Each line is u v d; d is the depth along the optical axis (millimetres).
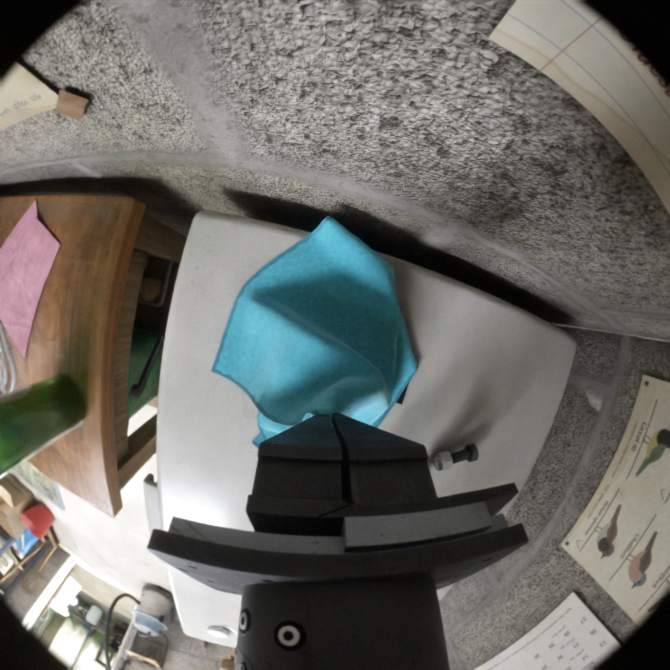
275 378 226
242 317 251
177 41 54
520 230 170
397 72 72
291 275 254
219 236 243
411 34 50
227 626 328
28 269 203
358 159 156
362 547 52
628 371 244
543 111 60
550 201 116
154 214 436
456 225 211
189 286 247
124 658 540
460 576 64
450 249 281
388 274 243
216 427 268
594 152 61
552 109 56
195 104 107
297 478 70
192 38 55
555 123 62
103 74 62
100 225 215
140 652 690
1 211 176
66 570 1003
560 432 357
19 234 191
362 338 264
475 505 59
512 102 64
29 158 130
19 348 214
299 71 82
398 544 52
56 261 212
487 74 56
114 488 271
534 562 278
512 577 301
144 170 214
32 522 839
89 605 1297
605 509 203
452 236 238
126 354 322
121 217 218
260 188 247
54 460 241
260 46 66
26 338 215
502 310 281
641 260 103
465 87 68
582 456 290
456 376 286
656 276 102
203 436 268
